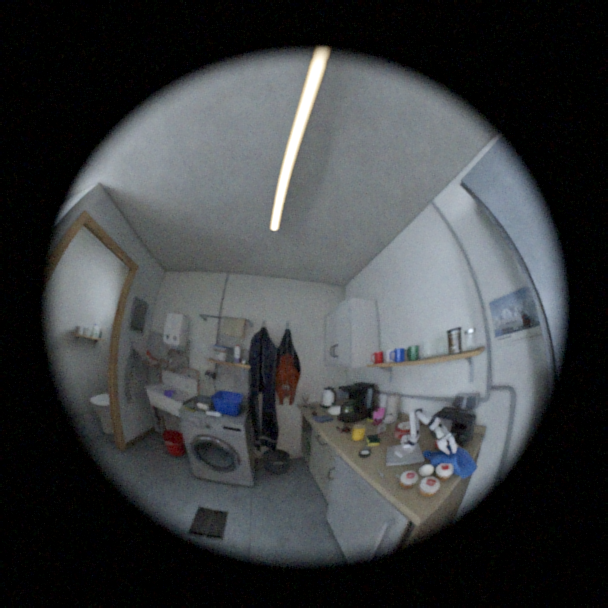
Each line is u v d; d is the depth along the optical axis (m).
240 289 1.801
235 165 0.552
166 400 0.832
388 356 0.999
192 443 0.630
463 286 0.522
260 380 1.523
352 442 0.611
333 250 1.443
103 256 0.658
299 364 1.709
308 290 2.008
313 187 0.784
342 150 0.486
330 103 0.208
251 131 0.347
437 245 0.697
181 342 1.280
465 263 0.491
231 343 1.597
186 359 1.371
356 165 0.574
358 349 1.238
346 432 0.746
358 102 0.179
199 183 0.598
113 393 0.426
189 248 1.258
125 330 0.786
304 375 1.685
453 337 0.489
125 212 0.464
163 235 0.951
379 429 0.664
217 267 1.688
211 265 1.632
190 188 0.607
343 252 1.461
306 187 0.786
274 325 1.779
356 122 0.291
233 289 1.779
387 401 0.853
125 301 0.783
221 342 1.568
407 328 0.999
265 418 1.385
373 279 1.501
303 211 0.999
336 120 0.299
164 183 0.461
